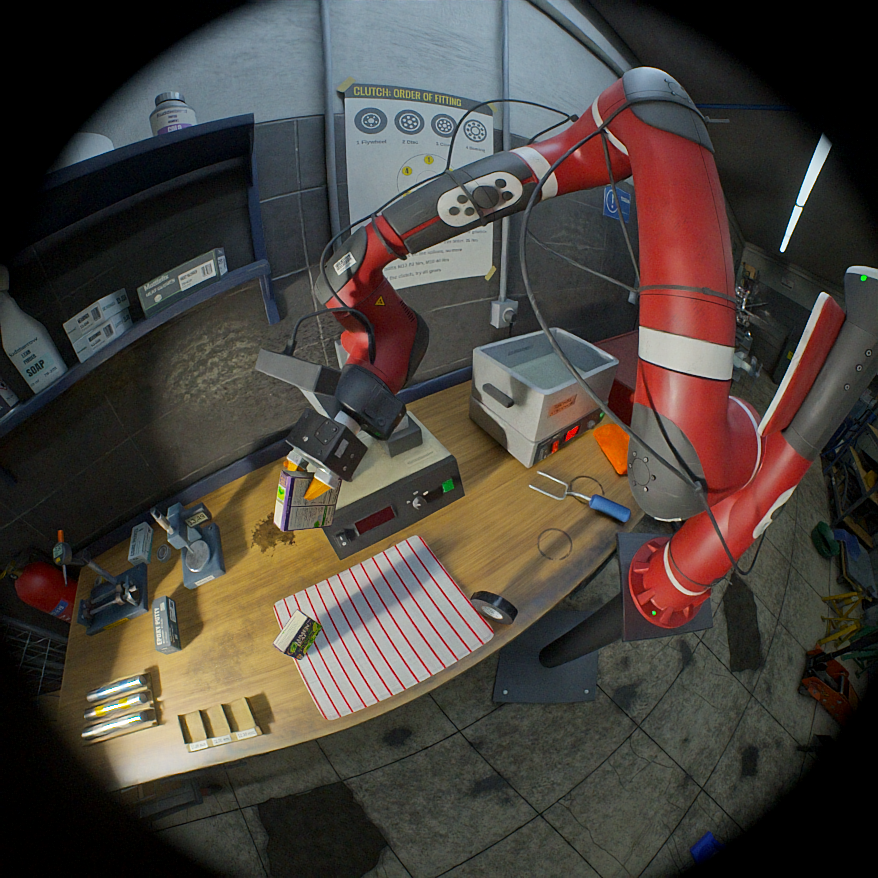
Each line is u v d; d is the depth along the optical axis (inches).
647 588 17.69
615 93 4.20
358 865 12.51
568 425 28.53
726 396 7.45
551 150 8.86
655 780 19.50
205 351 20.10
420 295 30.15
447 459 25.11
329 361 28.89
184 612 16.57
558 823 17.87
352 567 21.93
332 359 28.98
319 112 11.85
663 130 3.94
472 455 30.71
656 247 6.73
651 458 9.79
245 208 14.78
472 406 32.58
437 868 13.10
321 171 16.19
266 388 26.25
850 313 3.17
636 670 38.13
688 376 7.61
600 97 4.91
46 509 11.26
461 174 9.85
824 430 5.45
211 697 11.83
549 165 9.30
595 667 40.22
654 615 16.19
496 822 19.57
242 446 27.77
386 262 12.44
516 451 29.03
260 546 22.74
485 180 9.80
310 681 14.90
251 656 15.46
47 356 6.72
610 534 23.49
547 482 28.00
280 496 13.27
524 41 10.85
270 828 14.45
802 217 32.24
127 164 4.42
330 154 14.88
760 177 28.94
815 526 45.73
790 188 24.18
